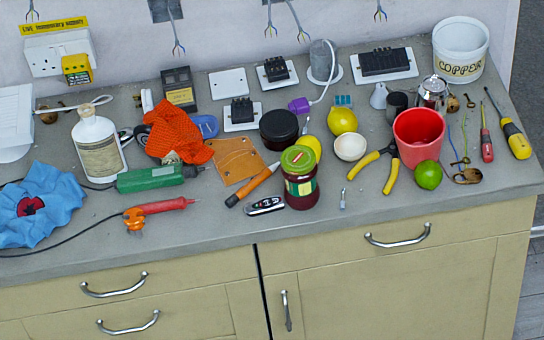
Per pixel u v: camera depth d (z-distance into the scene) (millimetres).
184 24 2125
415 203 1899
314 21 2172
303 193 1870
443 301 2220
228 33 2162
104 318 2066
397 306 2207
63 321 2052
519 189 1911
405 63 2137
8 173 2060
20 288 1946
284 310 2086
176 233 1905
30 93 2071
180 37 2150
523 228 2044
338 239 1978
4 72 2152
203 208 1942
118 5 2061
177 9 2134
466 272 2145
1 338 2065
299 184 1849
